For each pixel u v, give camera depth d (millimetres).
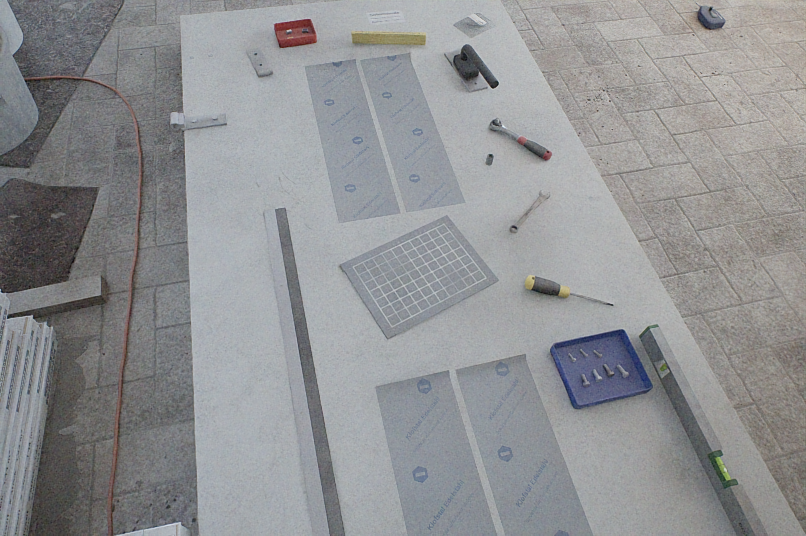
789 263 1520
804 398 1305
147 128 1680
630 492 1035
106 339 1300
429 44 1754
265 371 1132
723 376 1326
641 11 2155
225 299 1219
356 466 1038
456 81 1661
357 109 1572
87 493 1116
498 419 1099
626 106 1844
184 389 1243
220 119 1516
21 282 1366
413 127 1543
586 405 1105
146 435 1184
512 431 1087
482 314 1228
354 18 1811
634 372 1165
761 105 1881
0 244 1398
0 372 1046
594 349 1190
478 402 1116
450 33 1790
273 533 969
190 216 1339
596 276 1298
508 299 1252
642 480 1048
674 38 2068
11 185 1483
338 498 1006
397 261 1291
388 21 1810
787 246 1552
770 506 1033
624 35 2063
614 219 1395
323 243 1314
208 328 1179
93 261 1414
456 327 1208
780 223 1597
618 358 1181
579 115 1808
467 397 1121
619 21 2111
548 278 1289
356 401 1106
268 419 1079
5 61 1484
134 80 1795
